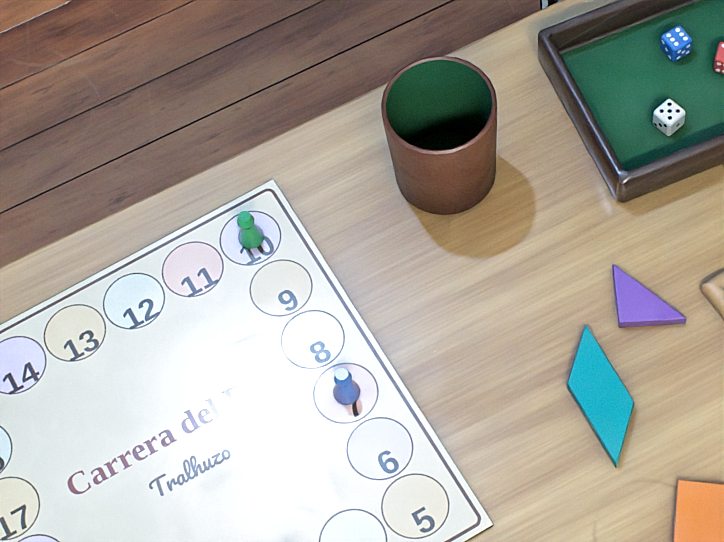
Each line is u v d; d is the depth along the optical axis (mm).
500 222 1074
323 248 1079
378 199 1092
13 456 1030
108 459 1023
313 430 1018
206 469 1013
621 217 1067
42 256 1098
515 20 1968
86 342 1062
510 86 1122
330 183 1101
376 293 1060
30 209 1915
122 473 1018
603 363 1012
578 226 1067
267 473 1008
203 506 1002
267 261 1075
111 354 1056
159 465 1018
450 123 1096
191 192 1109
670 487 981
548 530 977
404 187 1070
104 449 1026
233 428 1024
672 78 1104
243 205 1097
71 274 1089
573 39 1116
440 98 1072
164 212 1104
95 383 1048
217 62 1984
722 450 988
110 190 1916
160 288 1074
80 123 1963
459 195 1056
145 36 2012
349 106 1127
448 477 995
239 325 1056
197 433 1025
